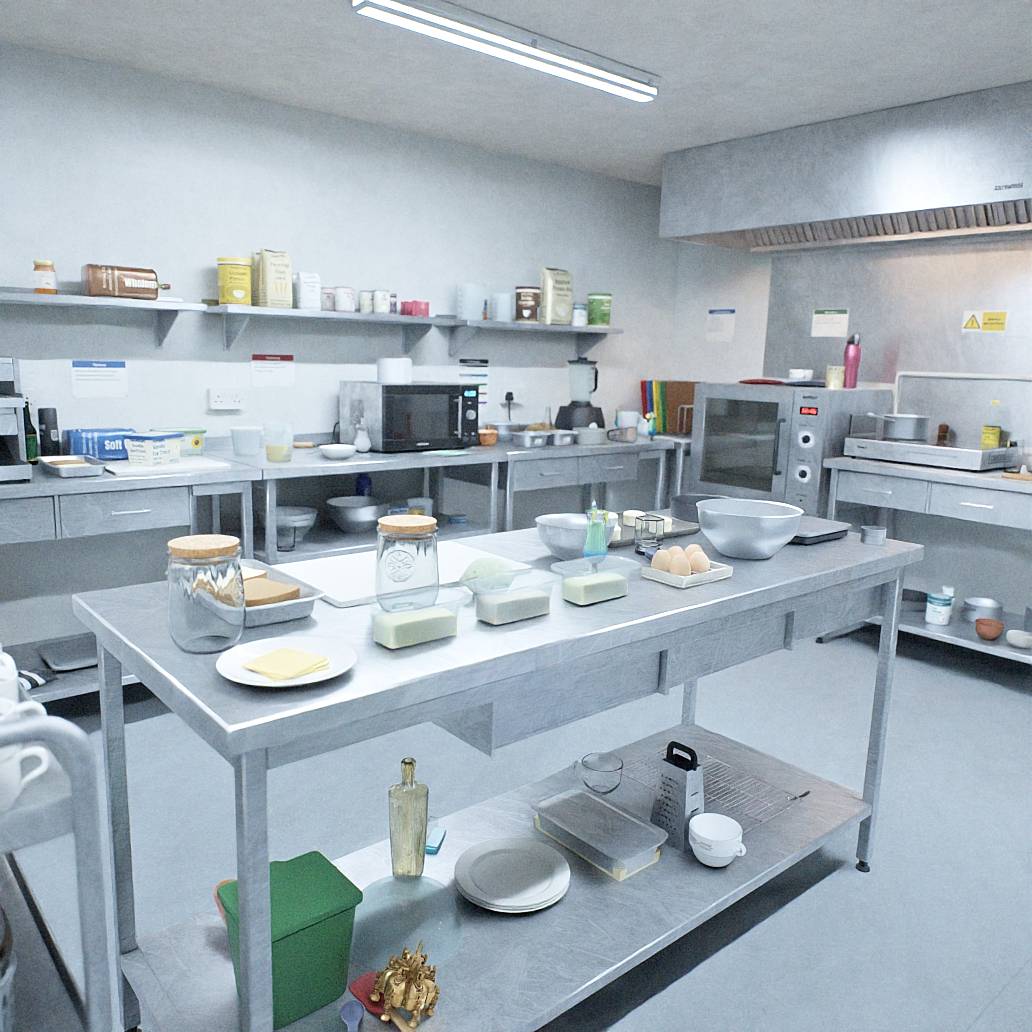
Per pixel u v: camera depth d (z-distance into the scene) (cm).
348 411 391.4
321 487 406.3
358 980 157.5
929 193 338.1
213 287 359.2
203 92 344.6
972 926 210.7
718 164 410.1
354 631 137.7
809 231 456.0
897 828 254.2
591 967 164.0
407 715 122.2
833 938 204.8
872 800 227.7
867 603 215.6
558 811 207.7
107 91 322.6
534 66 285.8
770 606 179.7
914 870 233.3
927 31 266.5
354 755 290.0
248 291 350.4
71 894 212.8
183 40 293.4
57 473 283.2
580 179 480.5
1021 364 400.2
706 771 243.4
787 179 383.7
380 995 153.4
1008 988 189.9
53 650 320.8
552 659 135.5
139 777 271.1
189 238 349.9
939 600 384.9
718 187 411.4
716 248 521.4
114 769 157.6
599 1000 182.9
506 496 401.7
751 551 192.6
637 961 168.8
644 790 231.7
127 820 160.7
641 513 228.5
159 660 122.6
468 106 362.2
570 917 178.4
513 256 458.6
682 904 183.7
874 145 352.7
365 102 360.7
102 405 338.6
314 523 390.8
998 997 187.1
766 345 501.5
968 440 421.3
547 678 139.6
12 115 304.5
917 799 271.6
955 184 330.5
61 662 309.1
